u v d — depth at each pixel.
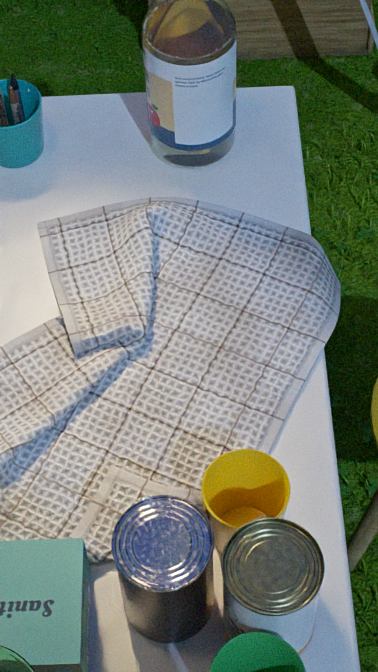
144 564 0.842
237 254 1.135
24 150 1.198
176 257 1.140
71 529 0.979
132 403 1.047
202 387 1.054
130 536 0.856
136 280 1.106
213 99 1.129
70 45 2.124
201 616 0.901
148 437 1.026
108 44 2.122
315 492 0.992
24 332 1.100
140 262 1.114
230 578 0.838
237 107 1.257
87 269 1.136
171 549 0.848
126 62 2.093
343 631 0.922
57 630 0.870
